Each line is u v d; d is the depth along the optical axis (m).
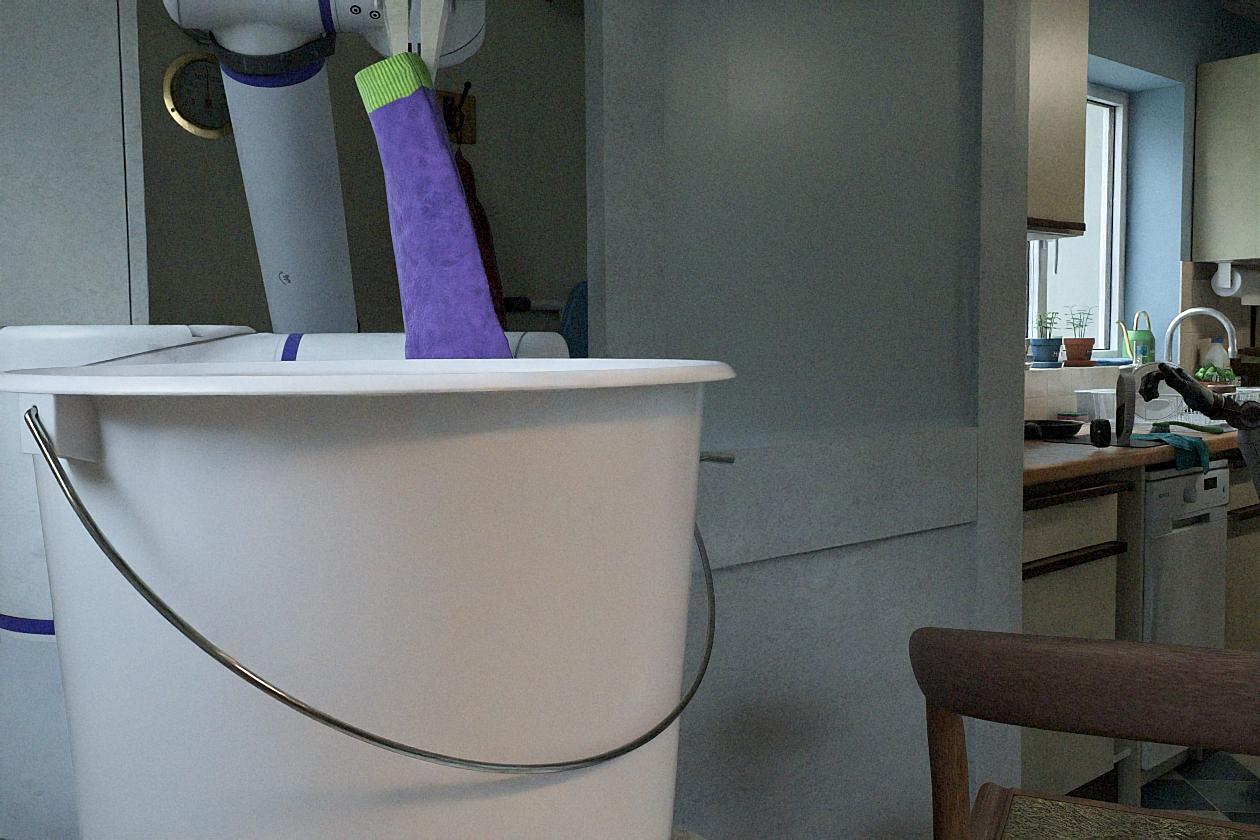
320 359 0.685
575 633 0.370
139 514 0.346
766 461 1.707
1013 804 1.685
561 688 0.369
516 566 0.354
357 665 0.342
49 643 0.647
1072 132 3.039
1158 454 2.757
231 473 0.334
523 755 0.364
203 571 0.341
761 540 1.707
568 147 2.320
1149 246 4.285
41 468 0.380
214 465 0.335
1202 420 3.366
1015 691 1.229
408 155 0.625
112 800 0.373
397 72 0.622
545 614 0.361
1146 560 2.790
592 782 0.383
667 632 0.414
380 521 0.337
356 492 0.335
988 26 2.014
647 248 1.541
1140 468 2.767
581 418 0.361
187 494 0.338
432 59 0.657
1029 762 2.462
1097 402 3.529
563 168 2.313
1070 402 3.704
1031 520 2.429
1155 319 4.281
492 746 0.358
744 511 1.681
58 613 0.388
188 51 1.813
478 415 0.341
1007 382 2.101
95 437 0.349
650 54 1.530
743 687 1.715
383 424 0.333
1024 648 1.213
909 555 1.960
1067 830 1.597
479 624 0.350
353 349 0.695
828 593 1.830
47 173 1.128
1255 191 4.088
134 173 1.183
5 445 0.650
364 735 0.329
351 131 2.002
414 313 0.648
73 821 0.631
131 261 1.185
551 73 2.284
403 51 0.658
